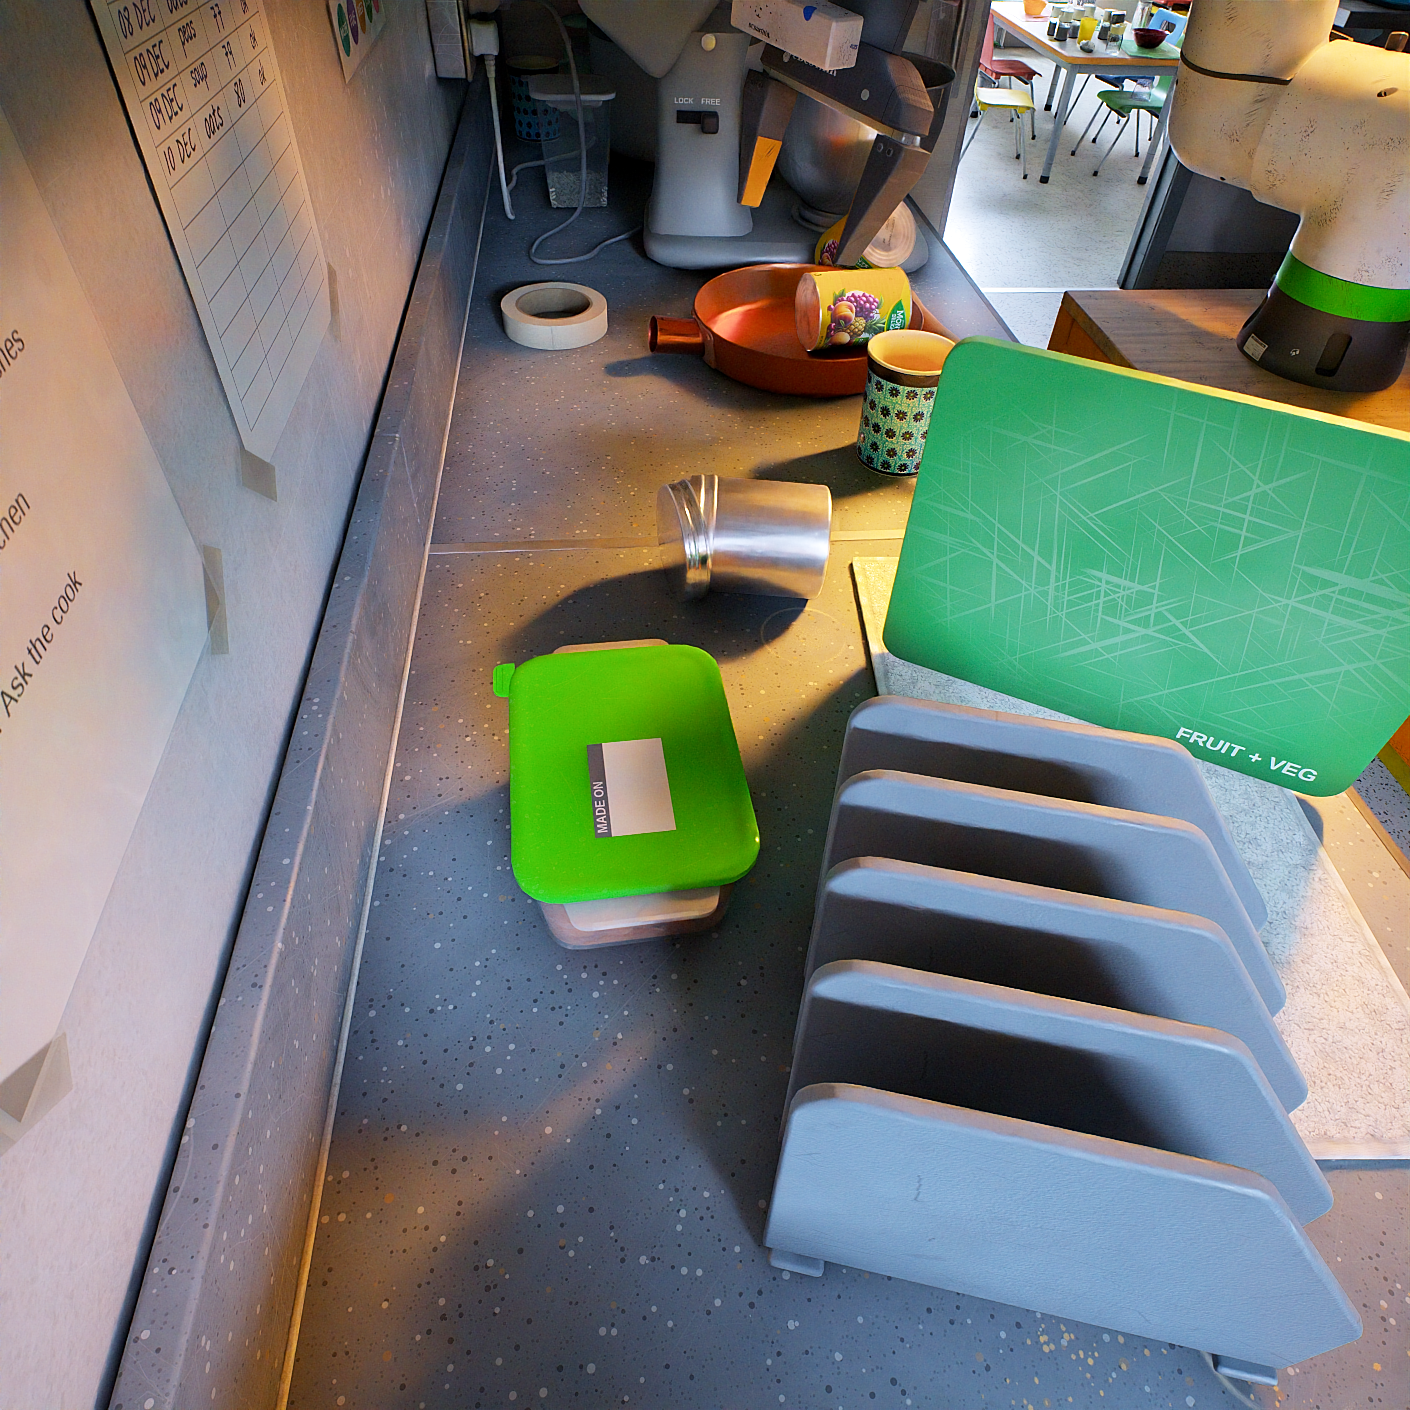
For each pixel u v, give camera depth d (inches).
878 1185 12.49
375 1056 17.89
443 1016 18.50
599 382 36.91
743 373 36.57
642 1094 17.59
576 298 40.64
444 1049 18.04
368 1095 17.37
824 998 12.58
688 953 19.67
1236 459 18.79
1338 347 35.80
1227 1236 11.28
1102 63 156.53
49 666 10.78
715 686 21.10
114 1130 11.84
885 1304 15.37
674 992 19.05
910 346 32.31
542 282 43.42
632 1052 18.14
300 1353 14.59
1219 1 33.24
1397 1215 16.63
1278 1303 12.53
